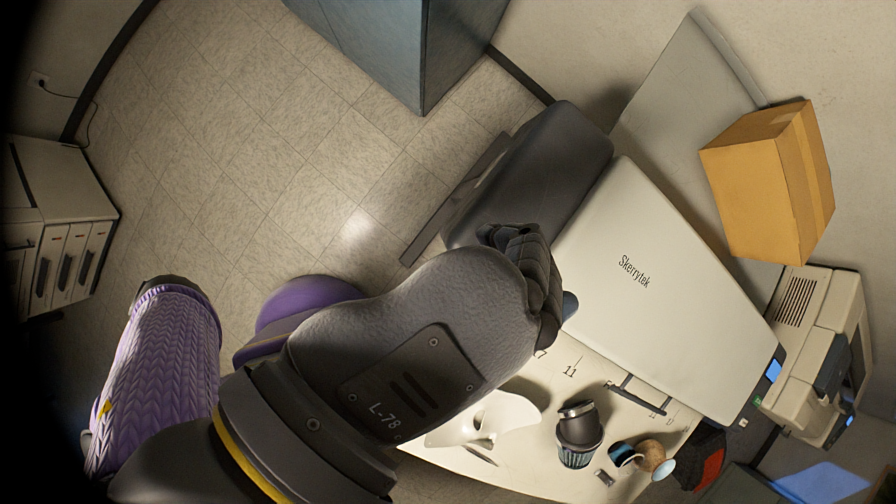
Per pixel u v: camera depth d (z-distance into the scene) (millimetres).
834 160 564
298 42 1177
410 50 688
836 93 448
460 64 1141
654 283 429
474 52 1188
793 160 410
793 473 1592
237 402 53
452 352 91
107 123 852
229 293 1070
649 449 489
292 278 1160
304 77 1188
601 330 404
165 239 977
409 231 1301
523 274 123
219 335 171
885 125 380
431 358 87
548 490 471
